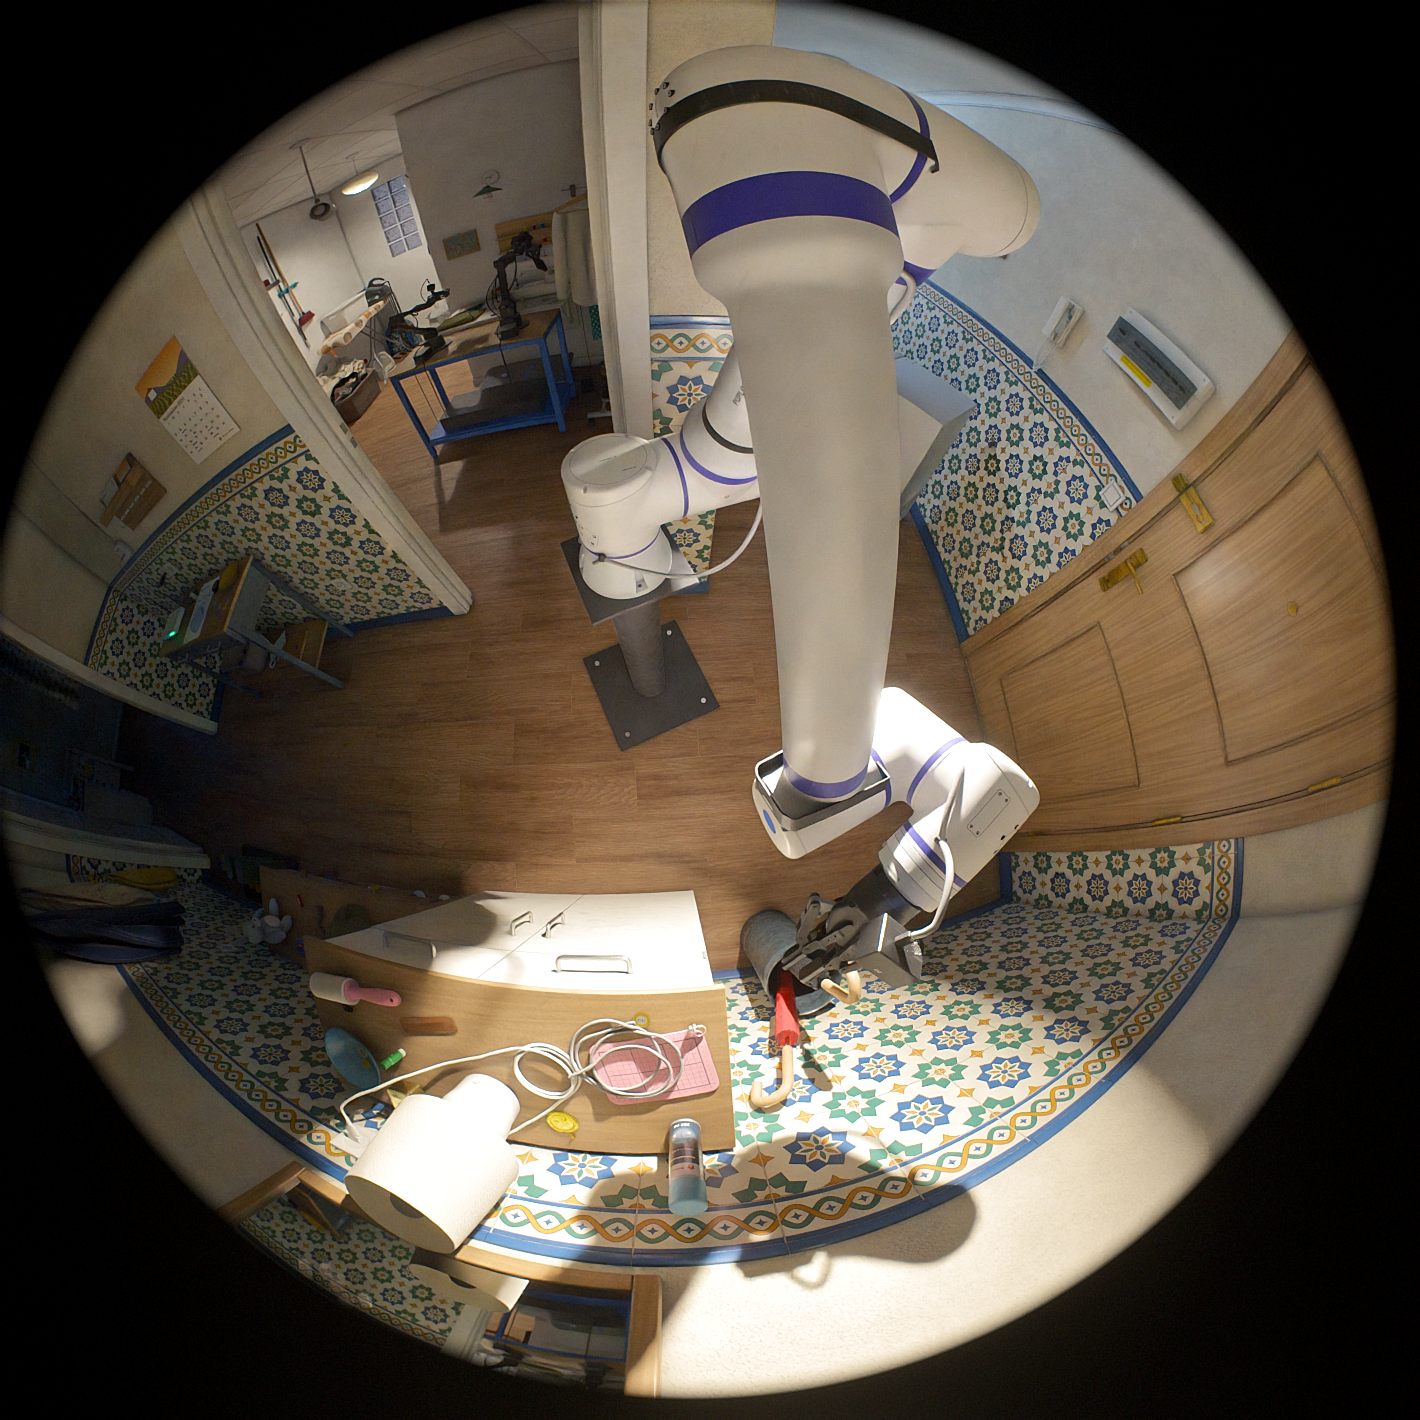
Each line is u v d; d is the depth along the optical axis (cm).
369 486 89.7
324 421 62.1
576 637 166.9
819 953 104.1
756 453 19.5
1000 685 145.8
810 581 21.7
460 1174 16.9
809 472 17.4
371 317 198.5
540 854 139.3
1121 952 50.6
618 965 61.3
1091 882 86.3
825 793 34.6
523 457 202.8
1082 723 100.1
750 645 168.3
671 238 42.3
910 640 172.7
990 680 153.4
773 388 15.3
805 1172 29.4
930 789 35.6
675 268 49.2
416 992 43.9
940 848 31.8
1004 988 67.0
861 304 11.2
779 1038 67.9
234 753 138.7
